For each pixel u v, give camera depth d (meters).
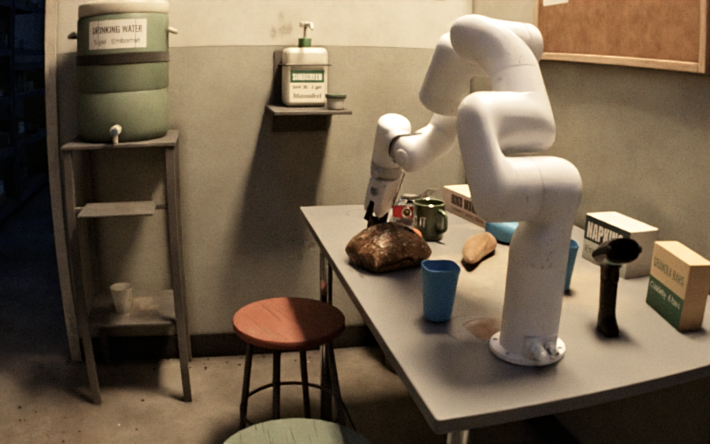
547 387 0.880
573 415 1.797
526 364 0.944
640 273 1.346
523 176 0.877
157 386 2.224
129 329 2.390
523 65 0.955
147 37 1.856
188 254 2.380
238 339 2.500
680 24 1.256
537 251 0.917
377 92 2.409
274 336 1.641
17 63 5.717
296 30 2.276
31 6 4.744
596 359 0.962
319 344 1.649
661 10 1.315
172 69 2.198
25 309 2.803
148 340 2.408
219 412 2.085
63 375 2.226
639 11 1.398
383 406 2.173
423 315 1.143
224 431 1.971
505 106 0.909
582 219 1.754
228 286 2.450
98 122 1.861
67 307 2.292
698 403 1.255
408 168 1.333
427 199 1.650
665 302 1.109
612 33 1.521
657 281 1.148
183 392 2.121
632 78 1.482
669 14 1.289
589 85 1.677
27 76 5.987
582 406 0.861
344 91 2.377
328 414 2.027
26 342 2.461
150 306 2.186
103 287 2.324
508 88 0.953
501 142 0.911
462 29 1.016
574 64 1.744
